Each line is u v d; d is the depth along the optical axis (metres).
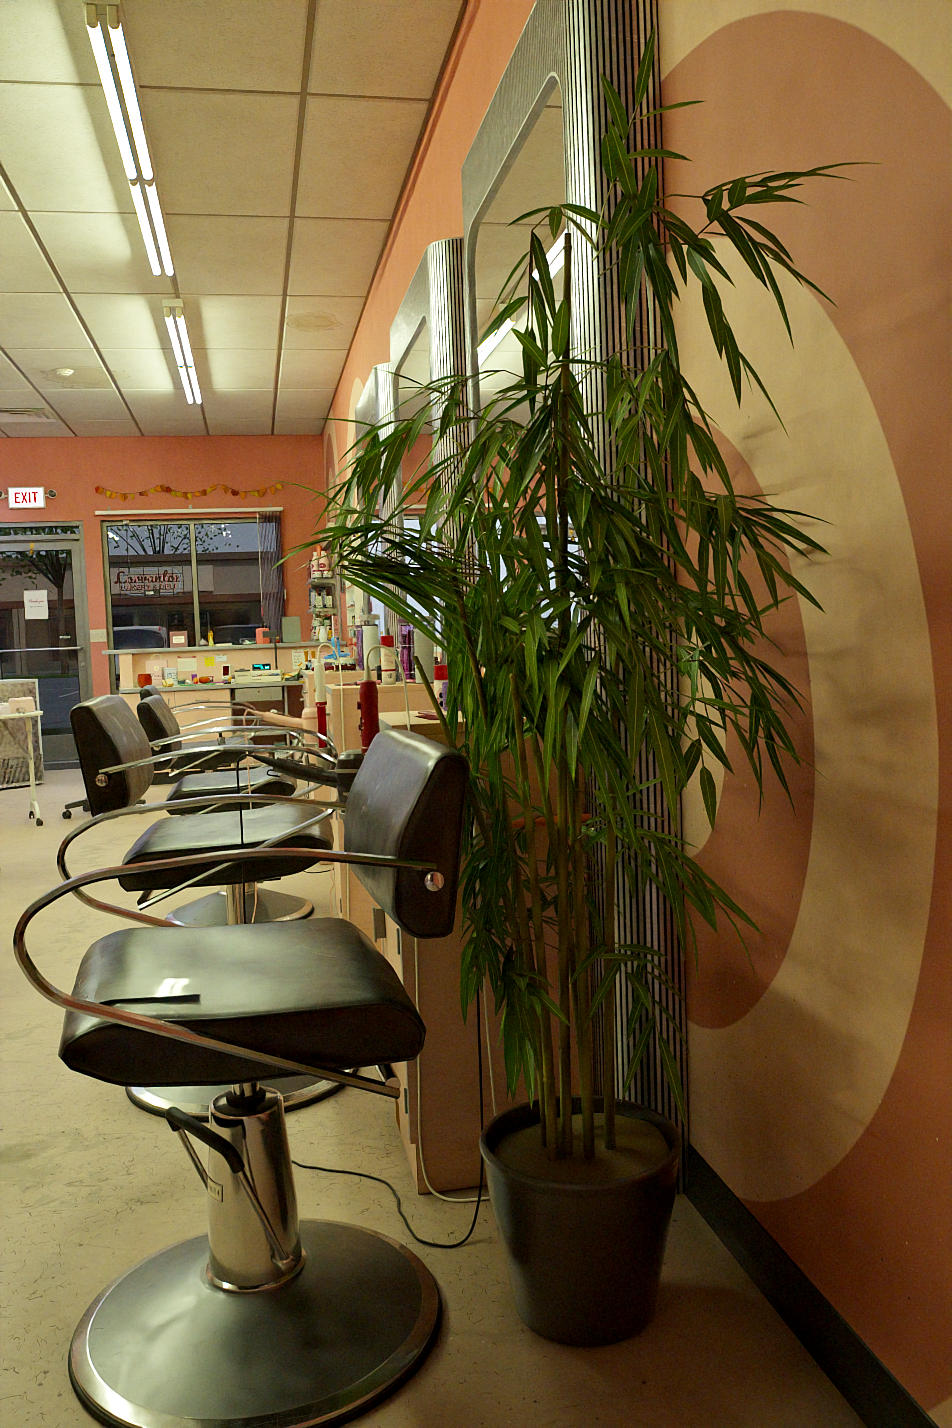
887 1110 1.412
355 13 3.507
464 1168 2.160
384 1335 1.648
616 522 1.321
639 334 1.993
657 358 1.294
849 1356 1.528
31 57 3.672
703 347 1.854
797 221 1.519
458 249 3.539
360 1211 2.092
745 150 1.660
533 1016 1.610
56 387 8.421
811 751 1.565
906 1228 1.380
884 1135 1.422
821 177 1.450
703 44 1.782
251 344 7.446
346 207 5.123
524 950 1.714
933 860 1.289
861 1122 1.477
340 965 1.676
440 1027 2.131
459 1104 2.148
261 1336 1.603
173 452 10.630
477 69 3.397
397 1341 1.644
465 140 3.625
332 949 1.759
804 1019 1.625
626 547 1.318
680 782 1.404
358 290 6.375
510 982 1.593
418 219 4.624
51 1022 3.220
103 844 6.112
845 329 1.415
